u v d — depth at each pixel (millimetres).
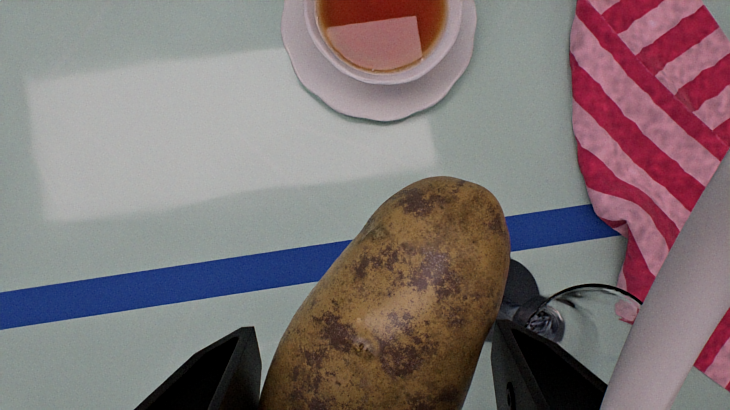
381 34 407
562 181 467
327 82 444
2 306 447
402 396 130
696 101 467
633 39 462
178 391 131
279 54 455
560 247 468
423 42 409
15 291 448
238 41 453
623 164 459
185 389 133
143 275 452
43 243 448
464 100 462
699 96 468
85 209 450
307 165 457
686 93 465
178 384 130
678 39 466
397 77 402
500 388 143
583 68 450
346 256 142
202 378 137
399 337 130
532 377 121
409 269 133
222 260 455
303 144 457
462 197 140
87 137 449
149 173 452
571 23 466
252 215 456
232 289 456
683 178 453
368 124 459
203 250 454
